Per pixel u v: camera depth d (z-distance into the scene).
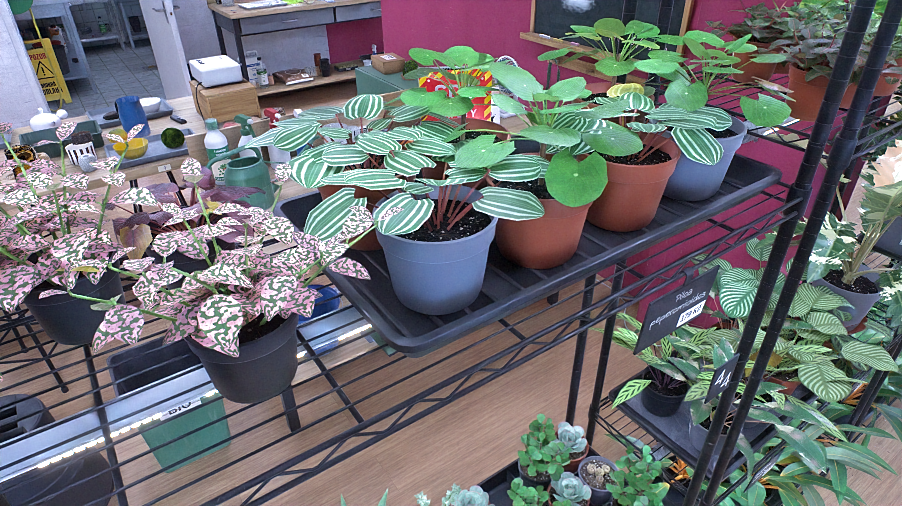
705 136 0.537
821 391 1.110
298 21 4.821
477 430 2.157
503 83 0.517
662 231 0.568
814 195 1.952
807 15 0.919
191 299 0.395
